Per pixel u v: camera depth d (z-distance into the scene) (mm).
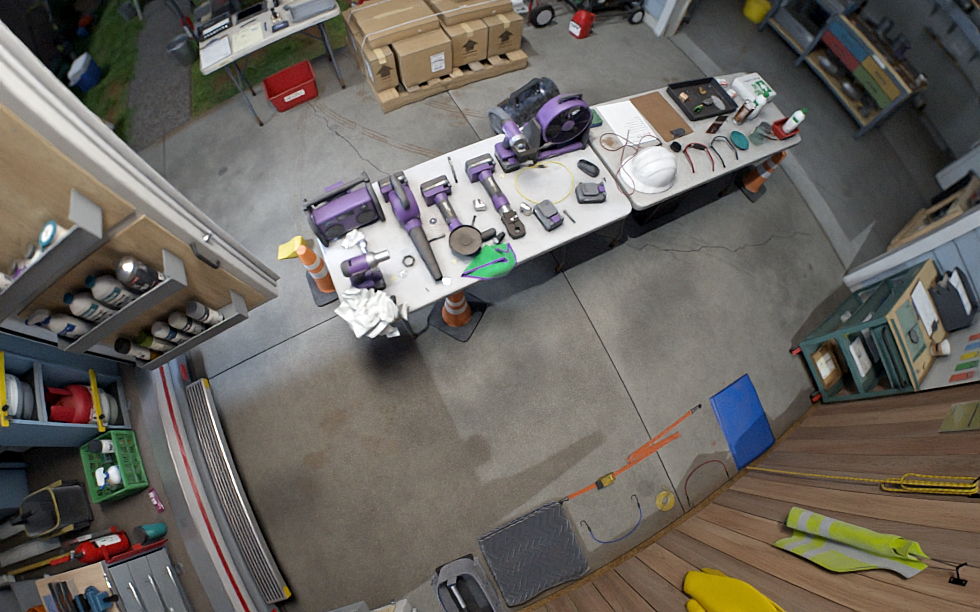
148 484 1421
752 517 1459
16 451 1349
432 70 2439
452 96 2630
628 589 1511
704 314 2188
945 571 445
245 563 1514
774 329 2159
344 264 1231
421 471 1970
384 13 2244
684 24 3004
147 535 1223
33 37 2587
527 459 1984
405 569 1825
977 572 346
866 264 2057
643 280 2245
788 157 2557
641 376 2094
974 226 1070
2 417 773
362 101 2630
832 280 2256
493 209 1540
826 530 898
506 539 1764
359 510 1910
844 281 2246
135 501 1398
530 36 2842
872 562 686
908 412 1171
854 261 2305
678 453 1973
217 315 1407
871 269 1961
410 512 1911
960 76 2195
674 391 2067
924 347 1244
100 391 1412
